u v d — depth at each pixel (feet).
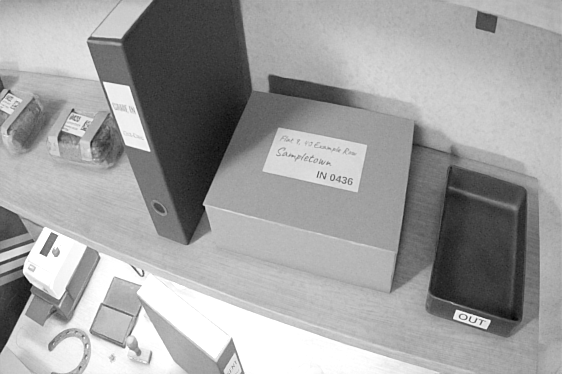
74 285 3.480
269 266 1.702
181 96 1.542
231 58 1.852
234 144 1.742
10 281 3.616
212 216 1.627
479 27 1.450
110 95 1.354
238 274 1.699
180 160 1.618
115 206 1.961
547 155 1.673
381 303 1.561
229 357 2.455
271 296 1.632
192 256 1.767
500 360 1.370
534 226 1.635
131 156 1.534
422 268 1.613
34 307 3.341
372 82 1.842
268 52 1.954
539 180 1.772
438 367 1.422
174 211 1.655
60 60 2.544
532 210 1.678
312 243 1.521
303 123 1.761
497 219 1.671
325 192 1.562
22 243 3.717
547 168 1.713
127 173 2.064
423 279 1.588
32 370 3.262
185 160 1.652
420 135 1.915
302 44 1.857
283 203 1.558
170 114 1.498
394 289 1.583
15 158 2.256
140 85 1.307
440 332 1.466
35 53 2.594
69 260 3.381
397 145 1.643
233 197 1.599
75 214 1.966
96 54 1.254
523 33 1.403
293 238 1.540
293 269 1.683
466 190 1.748
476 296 1.508
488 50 1.516
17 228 3.632
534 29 1.371
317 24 1.764
